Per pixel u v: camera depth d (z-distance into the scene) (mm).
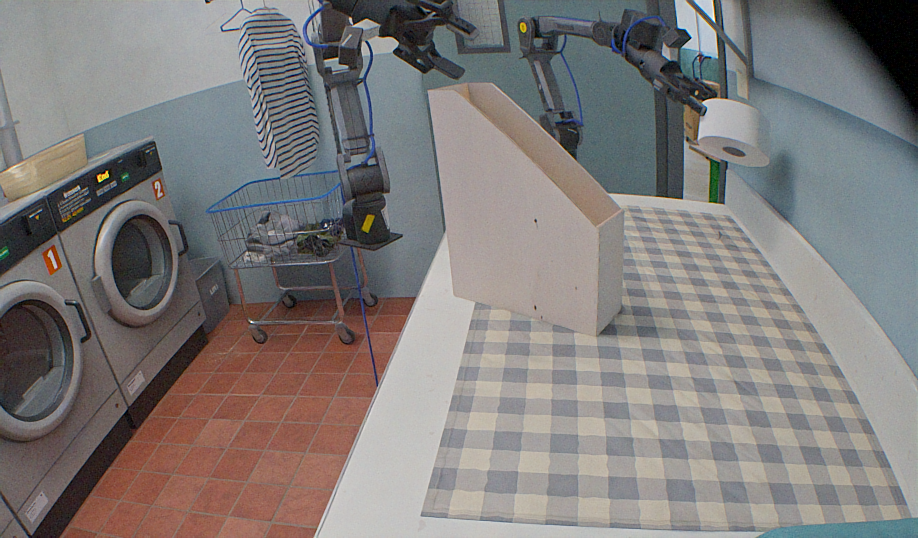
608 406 587
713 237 917
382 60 2003
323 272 2774
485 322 757
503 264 731
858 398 521
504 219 685
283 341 2599
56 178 1703
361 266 2579
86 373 1886
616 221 634
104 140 2491
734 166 1000
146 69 2185
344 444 1969
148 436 2194
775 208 808
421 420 619
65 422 1796
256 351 2568
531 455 550
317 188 2479
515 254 707
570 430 568
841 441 476
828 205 588
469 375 667
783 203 765
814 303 660
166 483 1954
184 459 2041
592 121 1828
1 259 1419
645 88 1663
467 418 608
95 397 1943
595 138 1870
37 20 1953
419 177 2334
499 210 682
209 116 2323
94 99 2328
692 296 747
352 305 2773
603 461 527
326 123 2253
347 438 1991
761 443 502
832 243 599
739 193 953
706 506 459
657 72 759
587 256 633
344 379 2277
